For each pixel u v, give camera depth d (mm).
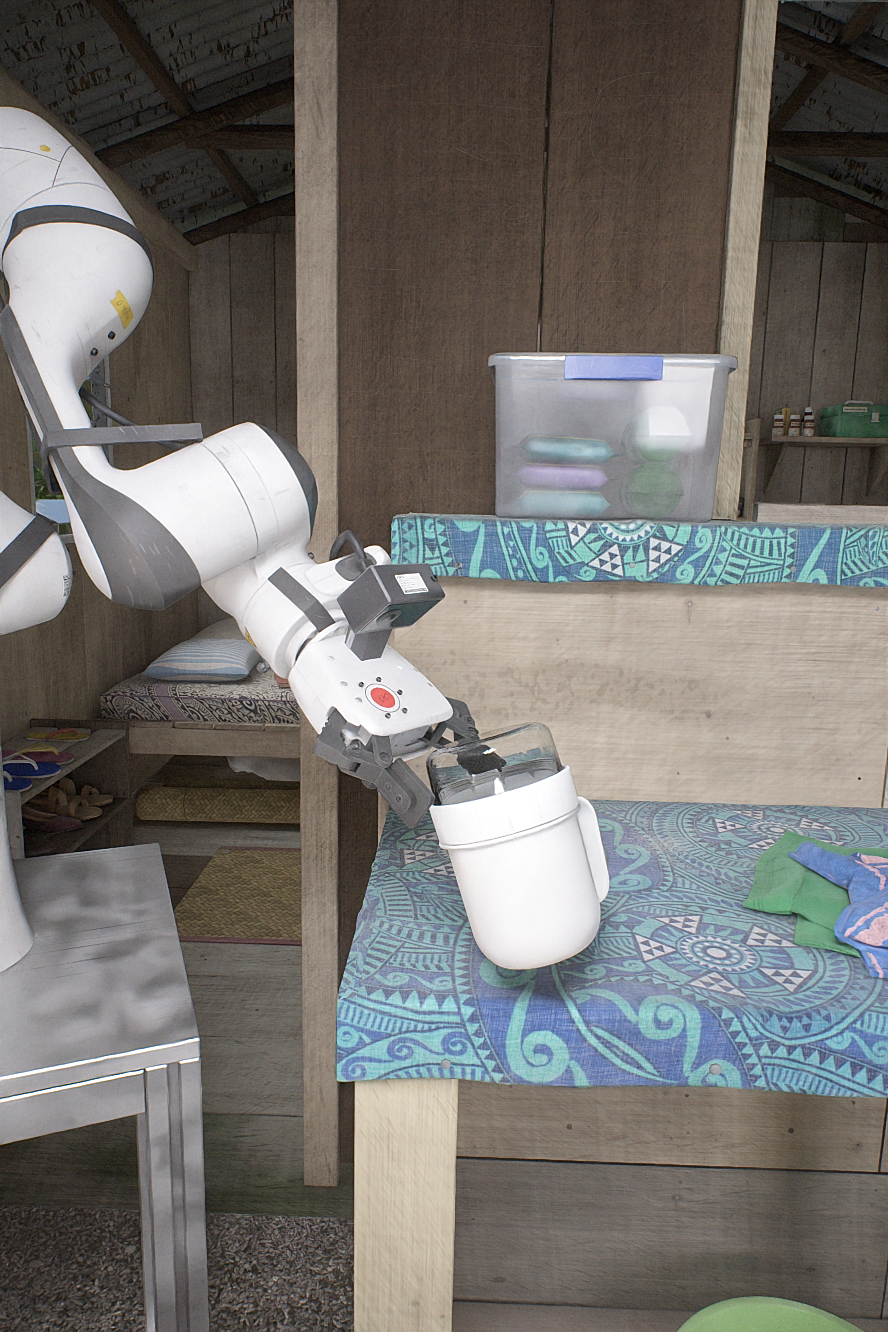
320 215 1303
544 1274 1279
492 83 1289
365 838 1501
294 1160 1652
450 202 1319
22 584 741
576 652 1116
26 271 660
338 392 1358
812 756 1132
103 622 3284
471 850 591
